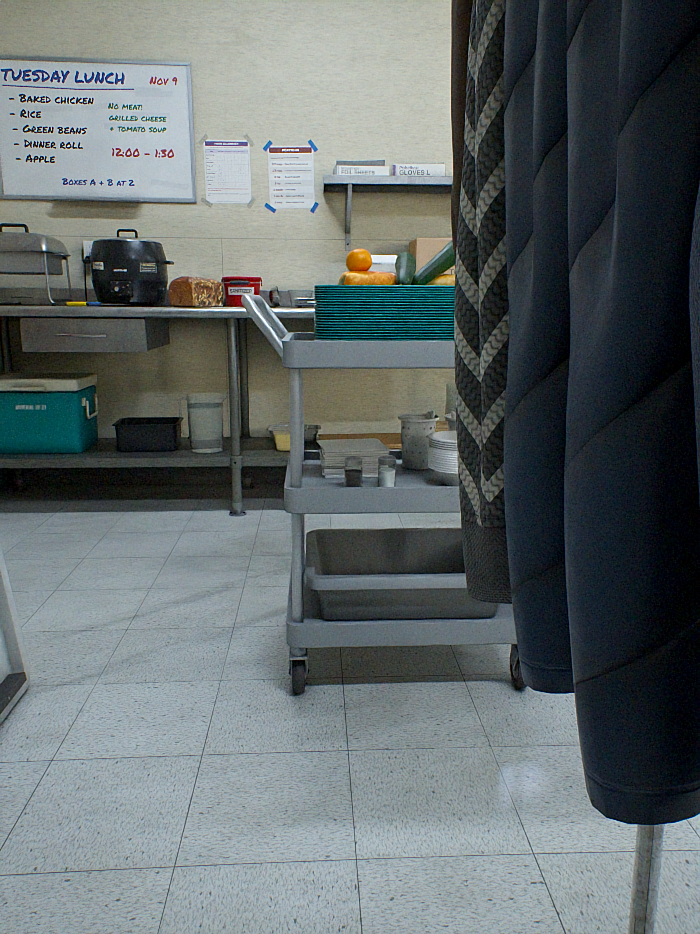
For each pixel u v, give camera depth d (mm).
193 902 1161
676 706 275
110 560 2666
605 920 1133
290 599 1833
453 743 1572
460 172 493
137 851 1266
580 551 280
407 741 1578
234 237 3530
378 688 1791
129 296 3152
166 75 3356
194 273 3557
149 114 3387
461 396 484
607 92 270
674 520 259
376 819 1343
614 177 267
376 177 3240
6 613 1738
